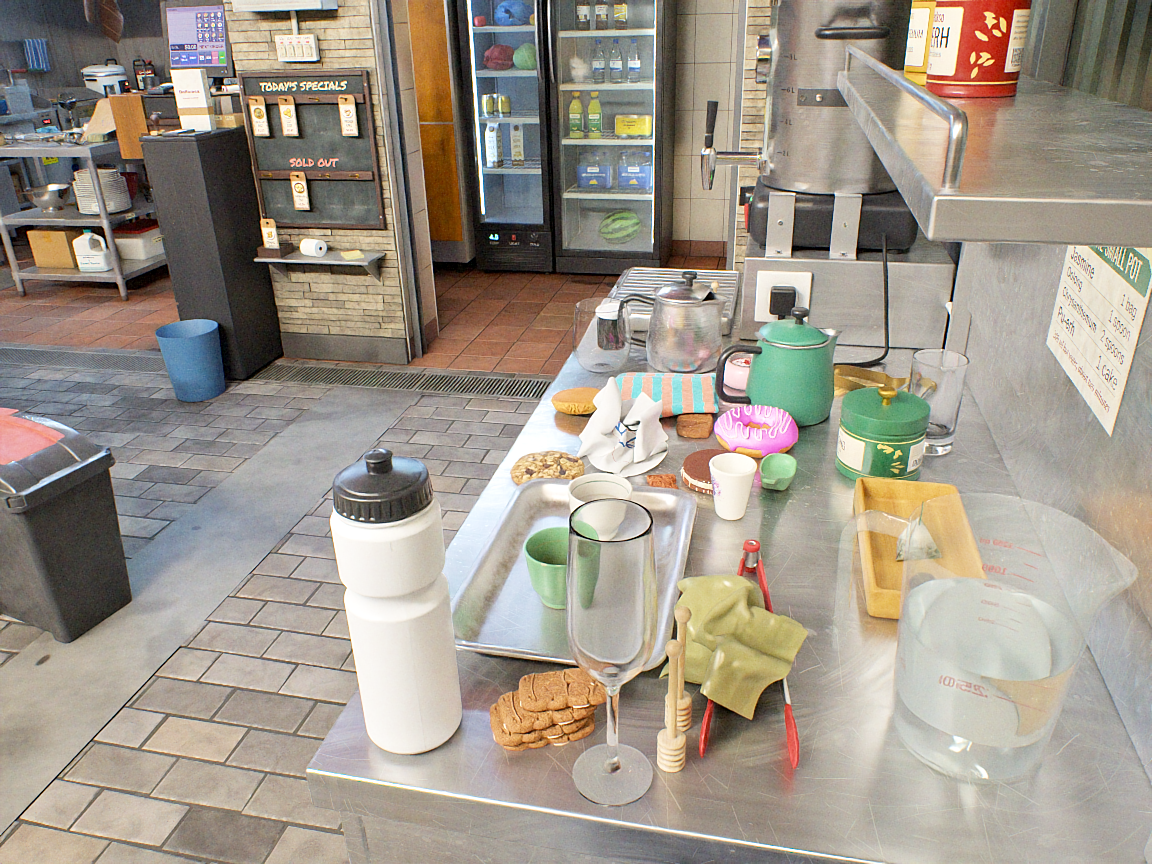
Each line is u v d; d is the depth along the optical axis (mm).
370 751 655
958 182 401
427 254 3963
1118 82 1223
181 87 3359
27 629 2211
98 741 1860
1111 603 698
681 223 5333
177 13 3985
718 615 697
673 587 797
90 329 4402
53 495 1995
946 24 792
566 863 637
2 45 6834
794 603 807
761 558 874
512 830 619
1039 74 1408
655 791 616
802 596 816
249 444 3153
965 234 397
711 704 657
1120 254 710
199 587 2359
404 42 3557
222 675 2039
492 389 3580
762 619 694
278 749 1828
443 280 5053
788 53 1327
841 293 1382
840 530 917
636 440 1055
